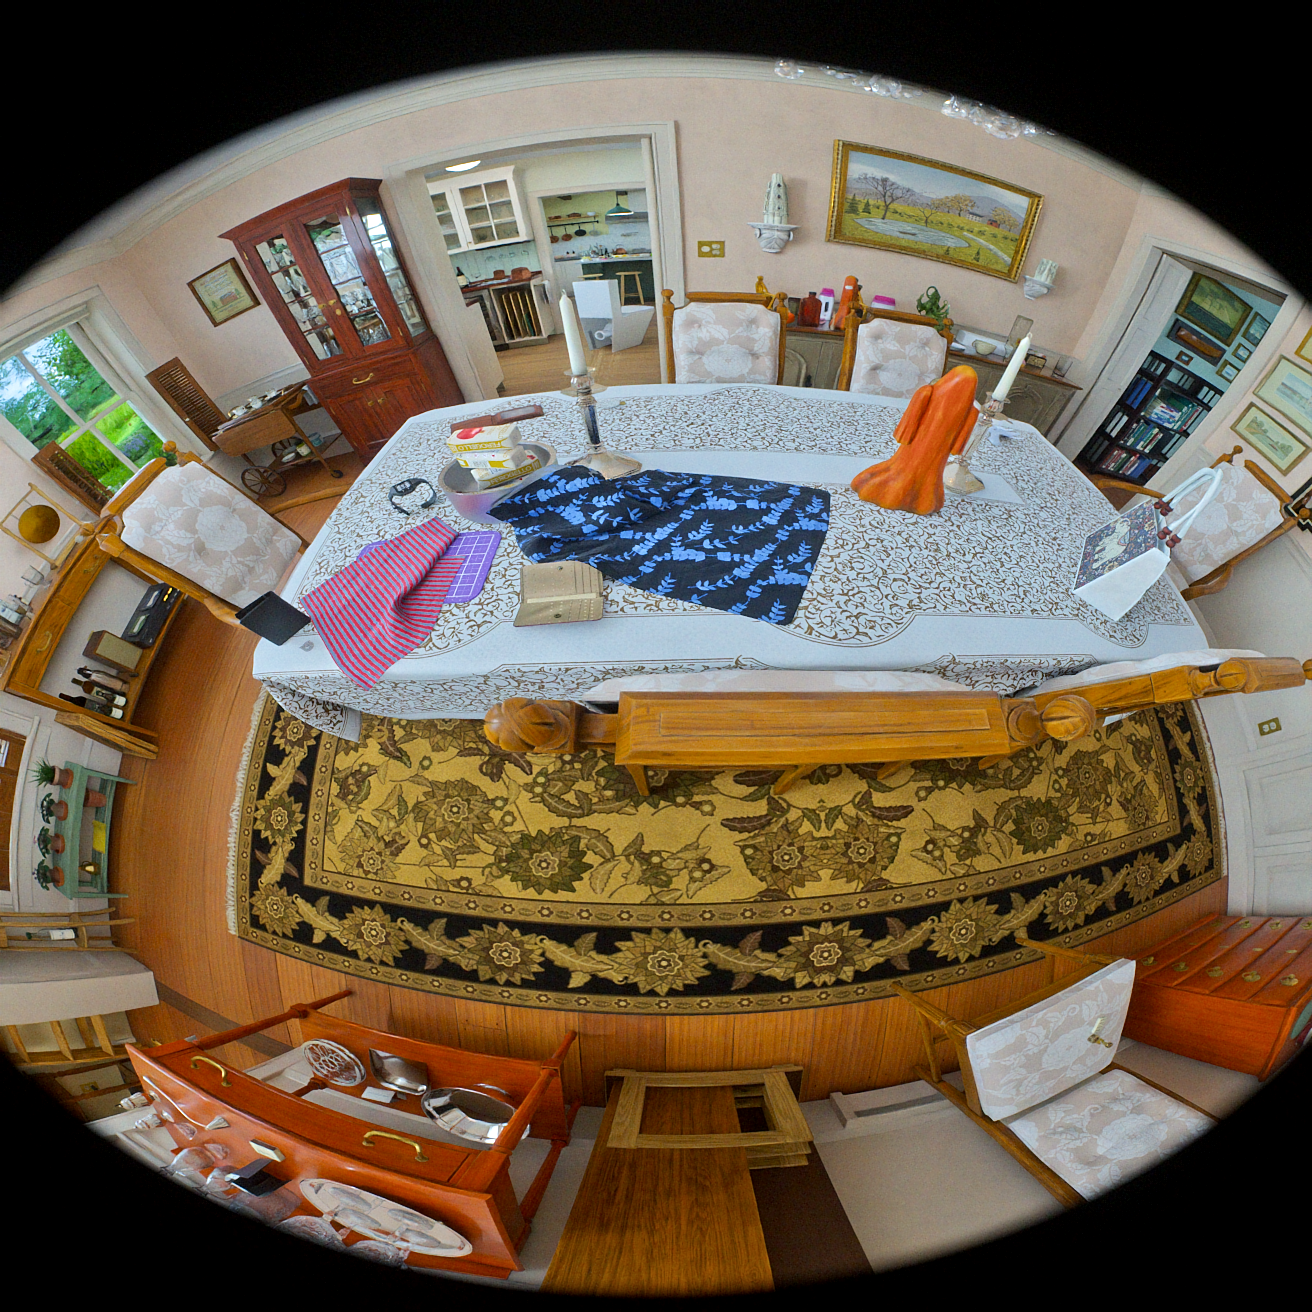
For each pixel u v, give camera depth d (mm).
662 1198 208
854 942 942
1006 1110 291
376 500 769
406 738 1300
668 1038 834
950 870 1013
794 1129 422
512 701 243
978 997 791
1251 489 529
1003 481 727
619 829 1147
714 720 242
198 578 755
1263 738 784
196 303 777
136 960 796
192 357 1137
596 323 2704
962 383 401
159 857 1074
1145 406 1225
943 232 740
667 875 1079
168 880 1028
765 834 1118
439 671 561
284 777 1243
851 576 604
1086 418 1563
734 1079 695
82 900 787
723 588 599
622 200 3058
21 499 573
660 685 308
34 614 719
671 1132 456
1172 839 910
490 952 976
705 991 903
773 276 1239
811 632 556
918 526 653
